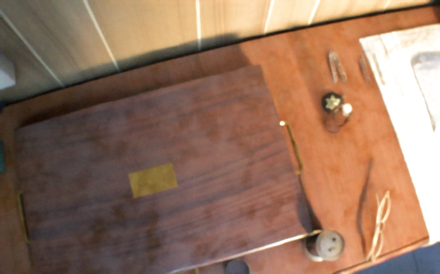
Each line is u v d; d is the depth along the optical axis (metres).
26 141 0.713
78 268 0.659
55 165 0.703
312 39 0.857
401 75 0.838
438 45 0.863
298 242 0.747
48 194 0.690
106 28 0.681
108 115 0.730
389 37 0.861
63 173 0.700
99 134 0.720
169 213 0.689
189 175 0.706
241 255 0.739
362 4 0.844
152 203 0.692
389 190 0.777
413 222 0.761
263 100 0.745
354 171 0.785
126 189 0.697
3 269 0.714
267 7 0.765
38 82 0.782
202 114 0.735
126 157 0.711
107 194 0.694
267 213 0.693
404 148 0.796
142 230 0.680
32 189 0.691
